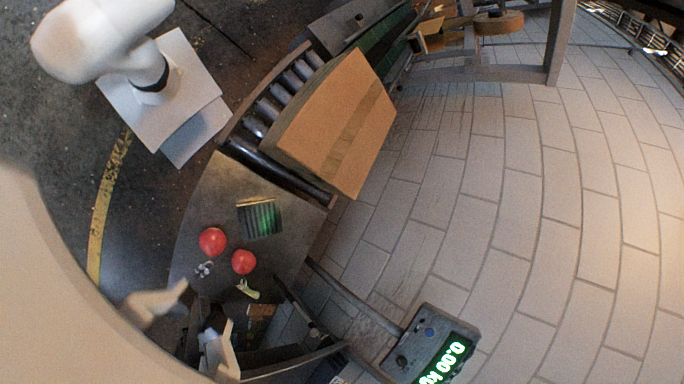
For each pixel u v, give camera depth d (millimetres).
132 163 380
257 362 353
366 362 521
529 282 323
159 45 170
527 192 435
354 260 851
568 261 237
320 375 451
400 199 842
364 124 432
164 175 536
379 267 752
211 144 701
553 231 314
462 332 257
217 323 58
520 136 507
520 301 318
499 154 570
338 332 702
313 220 636
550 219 336
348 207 1037
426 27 391
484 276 453
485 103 691
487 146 624
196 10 302
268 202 455
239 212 395
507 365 231
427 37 484
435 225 674
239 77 674
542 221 359
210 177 336
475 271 485
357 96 385
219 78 595
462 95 820
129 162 366
